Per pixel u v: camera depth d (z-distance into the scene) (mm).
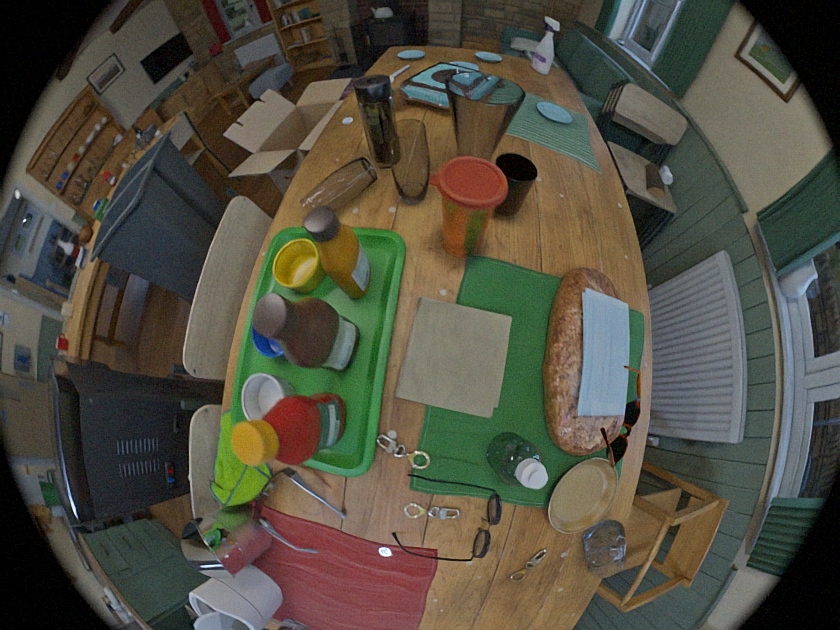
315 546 295
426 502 323
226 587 166
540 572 269
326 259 287
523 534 299
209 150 1116
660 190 696
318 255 379
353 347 359
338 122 548
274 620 212
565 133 529
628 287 407
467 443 348
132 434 254
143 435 287
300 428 222
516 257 424
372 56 1870
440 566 287
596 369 288
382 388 352
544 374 349
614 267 418
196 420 327
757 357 323
